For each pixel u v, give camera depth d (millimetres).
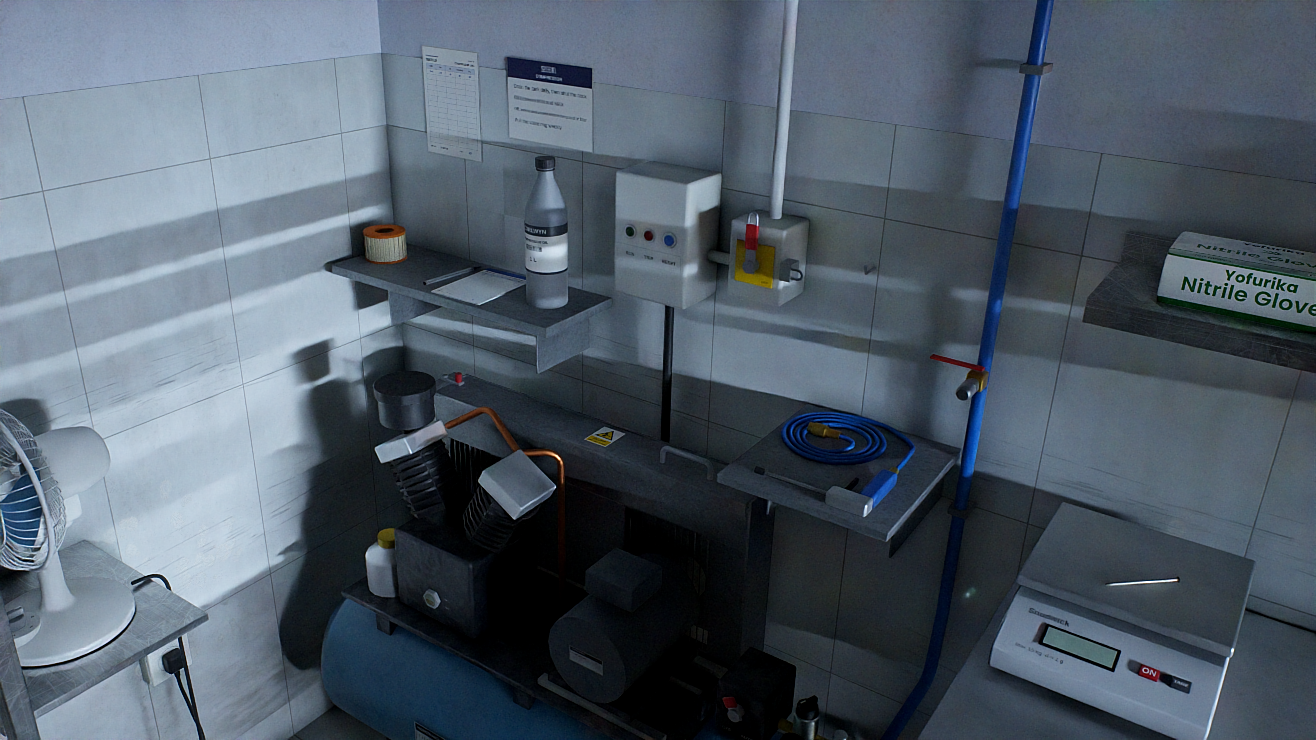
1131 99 1398
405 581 2010
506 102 2005
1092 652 1324
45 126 1638
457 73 2050
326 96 2066
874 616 1907
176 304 1904
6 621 1136
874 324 1717
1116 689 1284
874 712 1980
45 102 1629
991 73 1489
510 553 1975
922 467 1638
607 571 1770
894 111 1586
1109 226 1462
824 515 1514
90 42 1667
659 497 1871
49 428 1764
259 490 2170
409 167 2213
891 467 1636
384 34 2135
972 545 1746
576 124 1926
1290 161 1319
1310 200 1317
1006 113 1495
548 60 1922
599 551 2005
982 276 1588
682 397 1996
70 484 1552
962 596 1789
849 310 1734
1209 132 1359
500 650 1925
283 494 2226
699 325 1918
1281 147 1320
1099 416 1556
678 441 2037
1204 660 1292
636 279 1825
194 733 2185
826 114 1650
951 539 1719
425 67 2092
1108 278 1384
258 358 2085
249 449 2122
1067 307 1531
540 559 2111
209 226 1921
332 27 2042
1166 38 1352
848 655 1971
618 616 1740
